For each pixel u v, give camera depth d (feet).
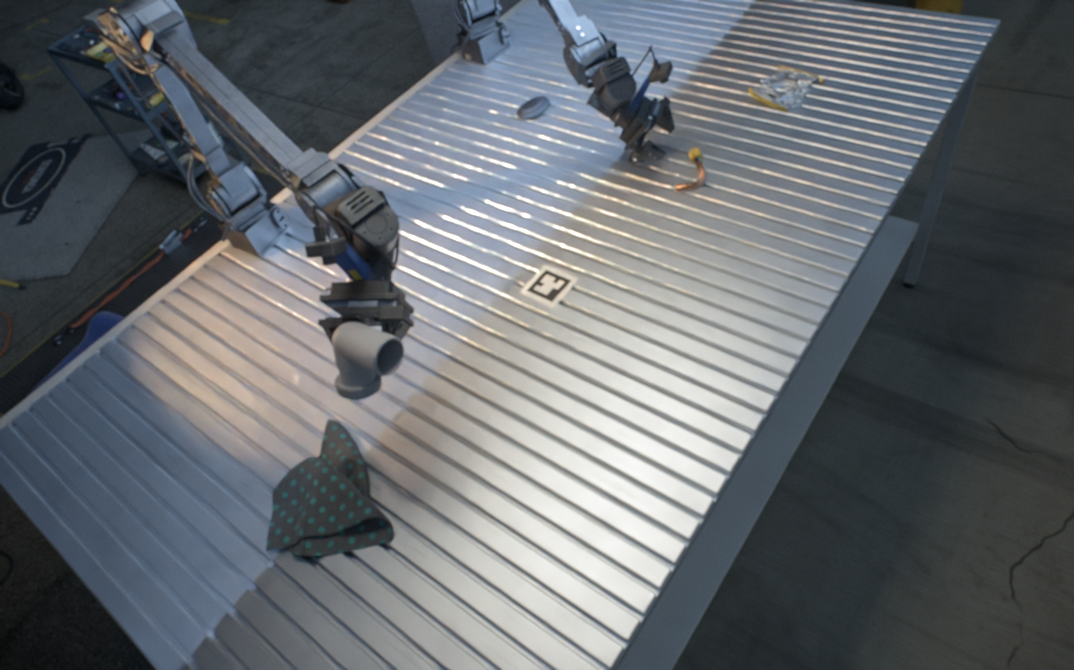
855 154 4.349
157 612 3.210
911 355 6.493
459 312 4.091
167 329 4.531
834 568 5.407
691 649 5.224
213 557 3.342
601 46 4.243
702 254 4.035
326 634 3.000
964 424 5.964
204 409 4.021
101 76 13.993
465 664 2.817
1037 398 5.993
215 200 4.406
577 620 2.849
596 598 2.892
